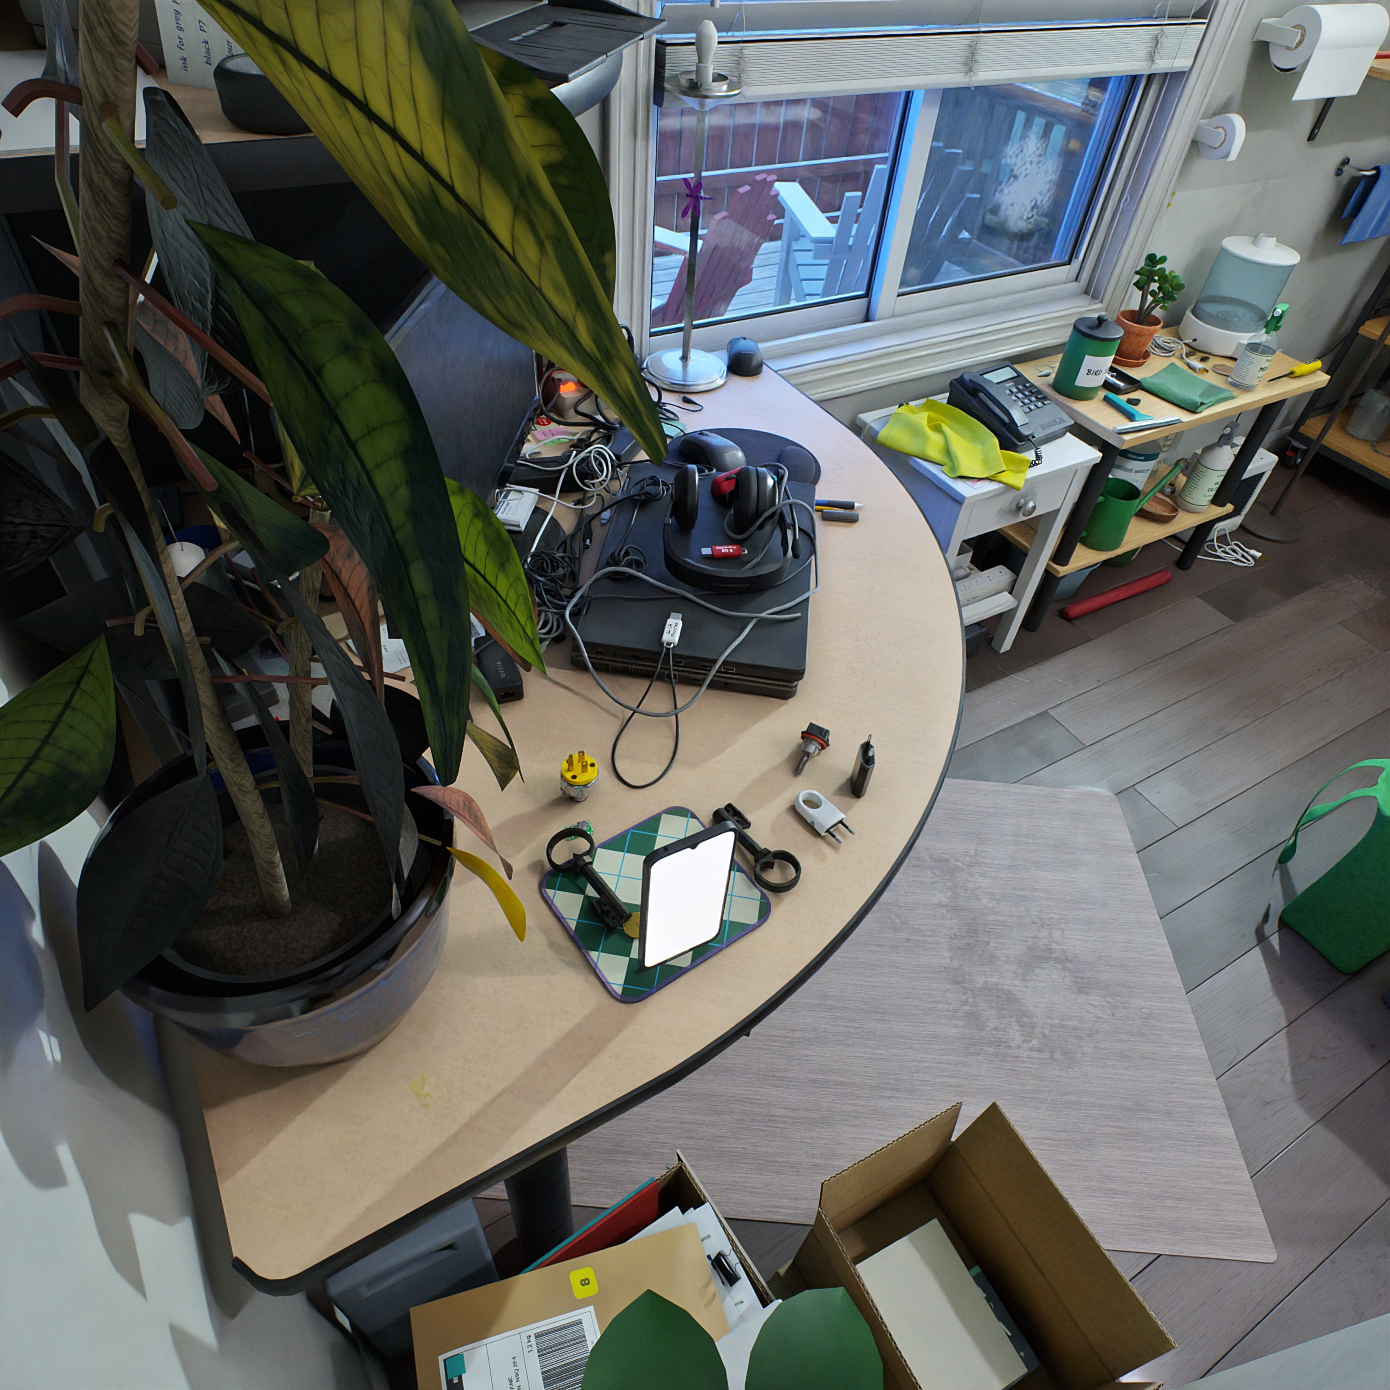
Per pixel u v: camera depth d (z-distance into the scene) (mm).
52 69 306
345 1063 708
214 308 230
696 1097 1443
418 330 828
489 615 443
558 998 757
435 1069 709
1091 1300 960
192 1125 728
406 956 592
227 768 449
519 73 184
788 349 1794
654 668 1015
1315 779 2021
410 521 172
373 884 637
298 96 158
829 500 1293
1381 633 2407
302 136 560
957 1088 1480
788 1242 1310
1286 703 2190
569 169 199
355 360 165
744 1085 1461
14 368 217
